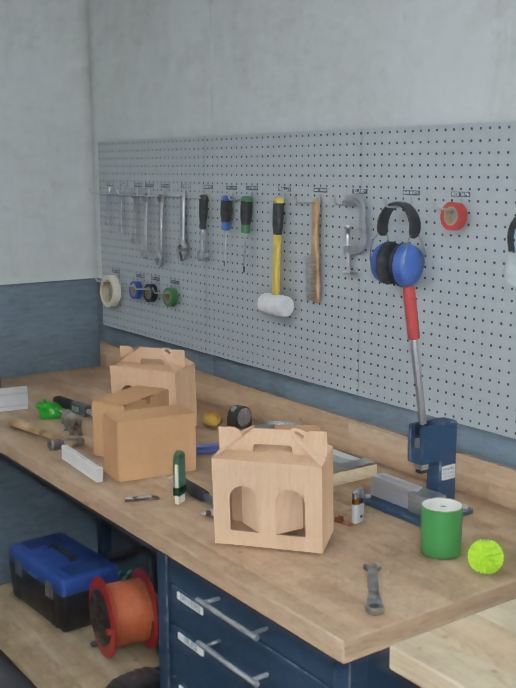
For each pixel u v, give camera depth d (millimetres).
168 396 2658
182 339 3192
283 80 2662
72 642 3086
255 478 1897
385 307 2393
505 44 2047
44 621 3229
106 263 3573
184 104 3078
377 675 1713
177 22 3062
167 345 3324
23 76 3434
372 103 2389
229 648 1928
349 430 2559
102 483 2332
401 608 1670
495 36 2066
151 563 3006
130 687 2690
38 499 3696
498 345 2116
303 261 2635
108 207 3515
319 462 1864
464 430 2256
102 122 3535
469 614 1723
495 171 2073
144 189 3291
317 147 2538
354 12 2407
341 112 2485
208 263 3018
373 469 2369
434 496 2068
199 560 1895
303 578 1792
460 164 2150
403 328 2349
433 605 1680
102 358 3691
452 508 1920
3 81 3396
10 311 3528
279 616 1693
